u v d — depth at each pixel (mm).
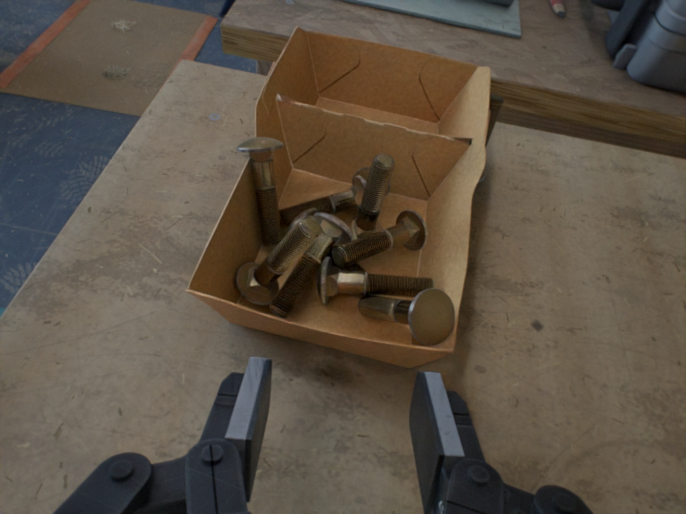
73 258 242
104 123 1490
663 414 230
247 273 235
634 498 204
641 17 420
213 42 1841
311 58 313
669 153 533
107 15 1861
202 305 235
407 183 291
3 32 1715
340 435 205
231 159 300
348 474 196
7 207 1250
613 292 272
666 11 382
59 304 226
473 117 281
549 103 407
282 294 228
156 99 327
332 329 235
